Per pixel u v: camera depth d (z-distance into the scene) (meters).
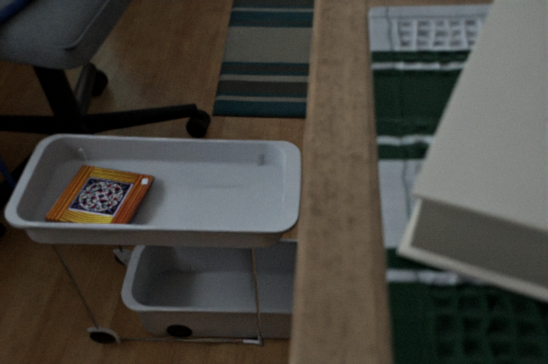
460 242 0.178
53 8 0.851
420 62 0.261
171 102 1.469
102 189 0.849
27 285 1.111
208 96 1.484
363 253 0.195
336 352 0.171
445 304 0.178
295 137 1.377
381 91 0.248
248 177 0.888
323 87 0.255
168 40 1.647
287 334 1.005
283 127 1.402
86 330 1.044
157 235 0.784
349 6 0.297
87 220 0.808
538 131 0.182
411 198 0.207
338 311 0.180
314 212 0.207
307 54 1.582
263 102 1.452
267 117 1.425
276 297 1.074
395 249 0.192
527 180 0.169
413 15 0.285
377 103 0.243
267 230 0.760
